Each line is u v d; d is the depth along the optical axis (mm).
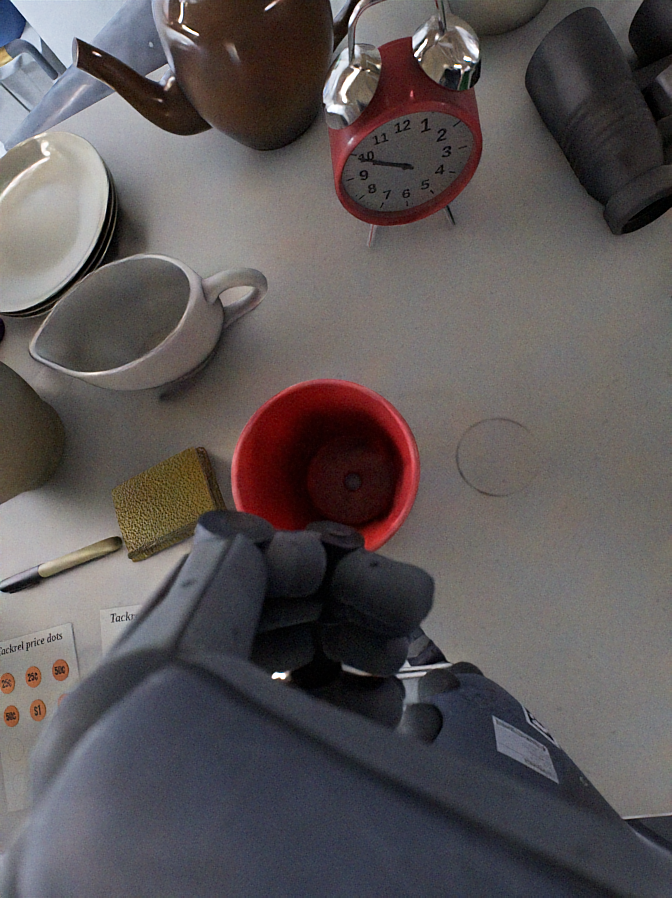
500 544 271
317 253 332
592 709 246
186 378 348
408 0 341
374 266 318
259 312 339
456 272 301
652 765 235
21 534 373
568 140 266
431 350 299
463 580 274
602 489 260
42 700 343
